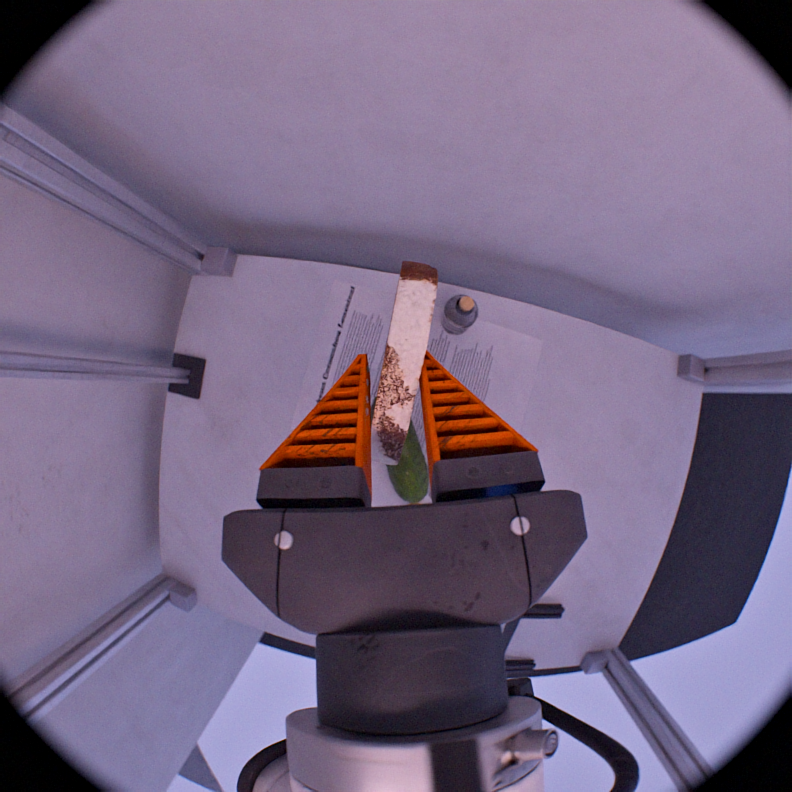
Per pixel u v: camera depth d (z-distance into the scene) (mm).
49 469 274
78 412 333
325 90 196
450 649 69
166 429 474
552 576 86
